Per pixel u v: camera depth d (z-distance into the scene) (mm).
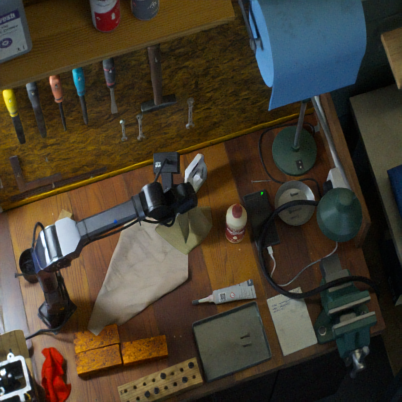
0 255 2893
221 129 2959
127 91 2601
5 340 2746
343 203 2533
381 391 3670
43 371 2757
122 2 2165
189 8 2162
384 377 3687
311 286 2874
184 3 2166
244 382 2978
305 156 2983
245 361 2796
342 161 2855
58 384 2740
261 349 2808
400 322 3529
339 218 2579
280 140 3002
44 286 2590
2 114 2495
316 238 2923
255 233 2915
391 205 2938
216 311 2846
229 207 2827
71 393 2763
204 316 2841
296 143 2947
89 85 2516
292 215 2931
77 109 2595
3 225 2924
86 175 2921
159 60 2480
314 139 3028
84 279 2873
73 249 2429
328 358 3074
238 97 2826
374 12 2714
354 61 2371
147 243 2909
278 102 2428
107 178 2978
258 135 3030
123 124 2710
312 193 2928
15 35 2047
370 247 3621
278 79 2322
